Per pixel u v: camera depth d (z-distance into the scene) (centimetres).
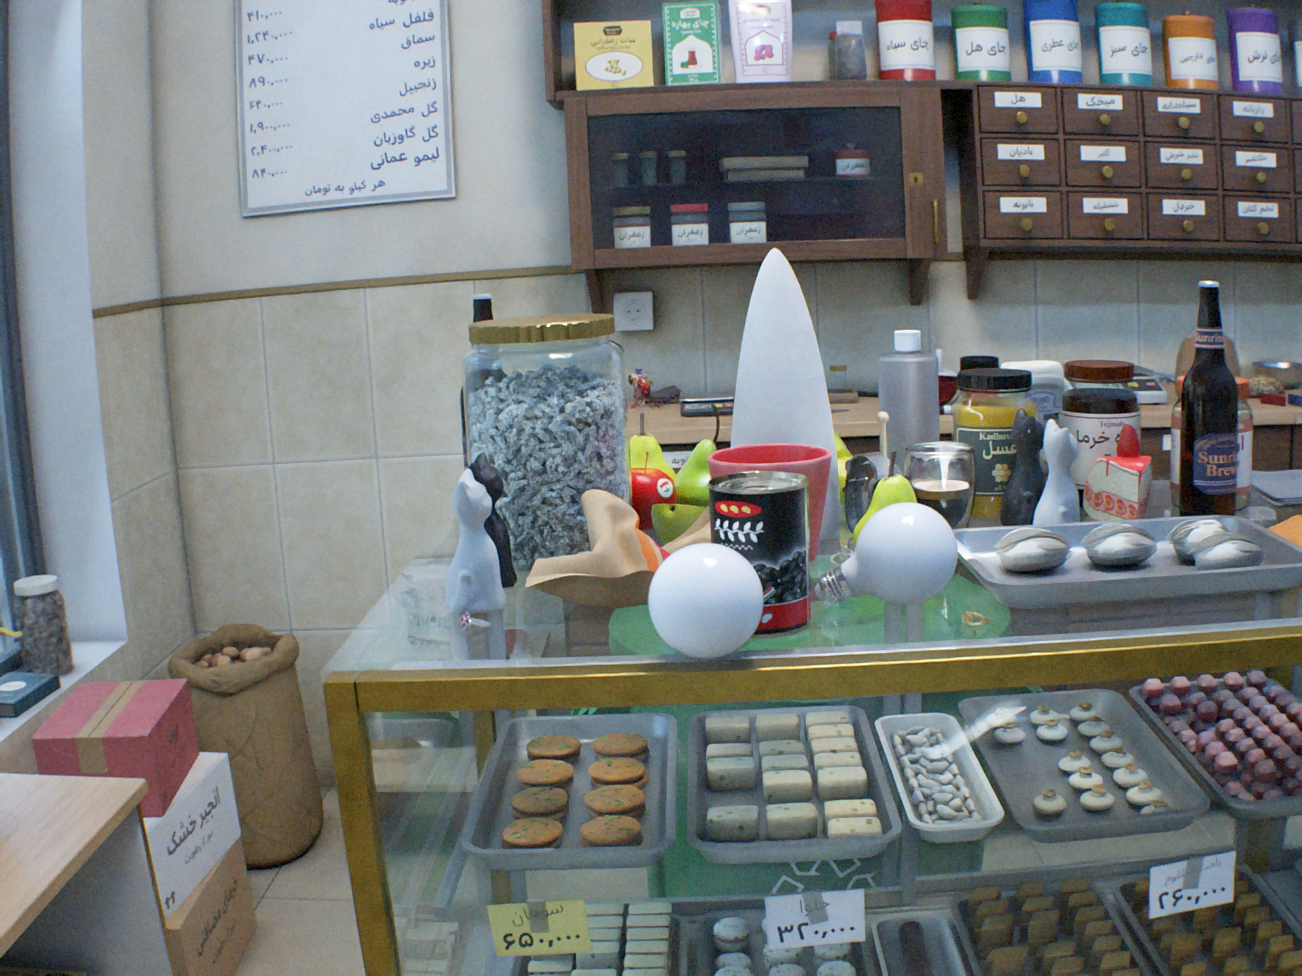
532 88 284.2
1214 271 287.8
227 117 286.7
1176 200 266.1
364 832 97.3
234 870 238.4
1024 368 138.2
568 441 118.6
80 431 262.0
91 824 168.8
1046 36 263.2
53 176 250.9
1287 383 278.6
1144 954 143.3
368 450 302.0
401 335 296.4
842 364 295.2
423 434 300.9
